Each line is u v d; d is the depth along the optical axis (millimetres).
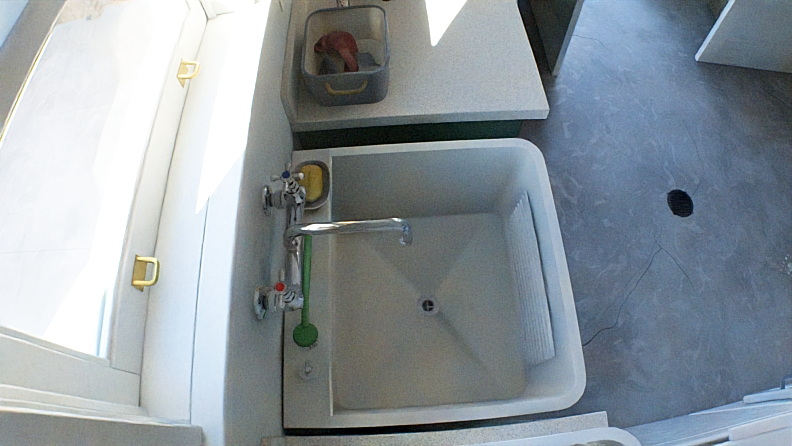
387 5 1248
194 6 674
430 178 1176
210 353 493
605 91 2256
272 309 754
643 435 1095
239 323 662
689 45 2429
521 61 1143
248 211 745
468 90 1103
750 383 1596
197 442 438
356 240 1325
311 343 854
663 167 2053
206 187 585
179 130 628
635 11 2550
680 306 1762
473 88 1105
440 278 1271
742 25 2066
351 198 1241
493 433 775
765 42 2155
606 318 1758
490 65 1138
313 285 936
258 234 793
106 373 413
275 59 956
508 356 1174
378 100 1086
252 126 643
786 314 1712
